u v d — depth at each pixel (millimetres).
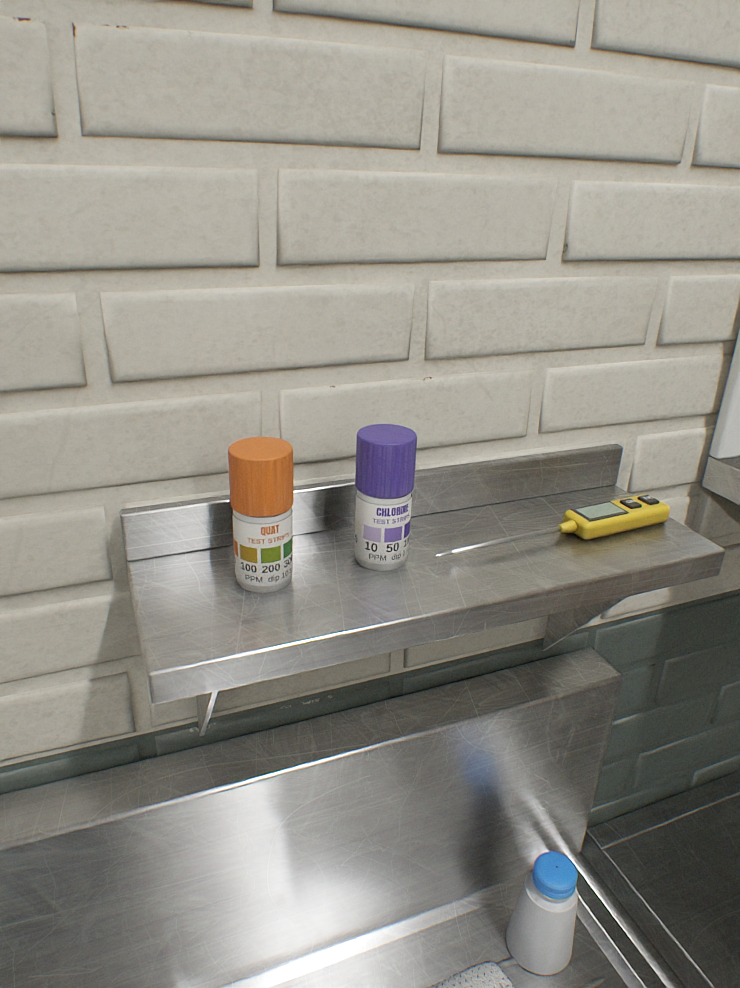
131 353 424
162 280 419
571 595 458
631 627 714
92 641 492
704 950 694
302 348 464
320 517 502
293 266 444
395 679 622
